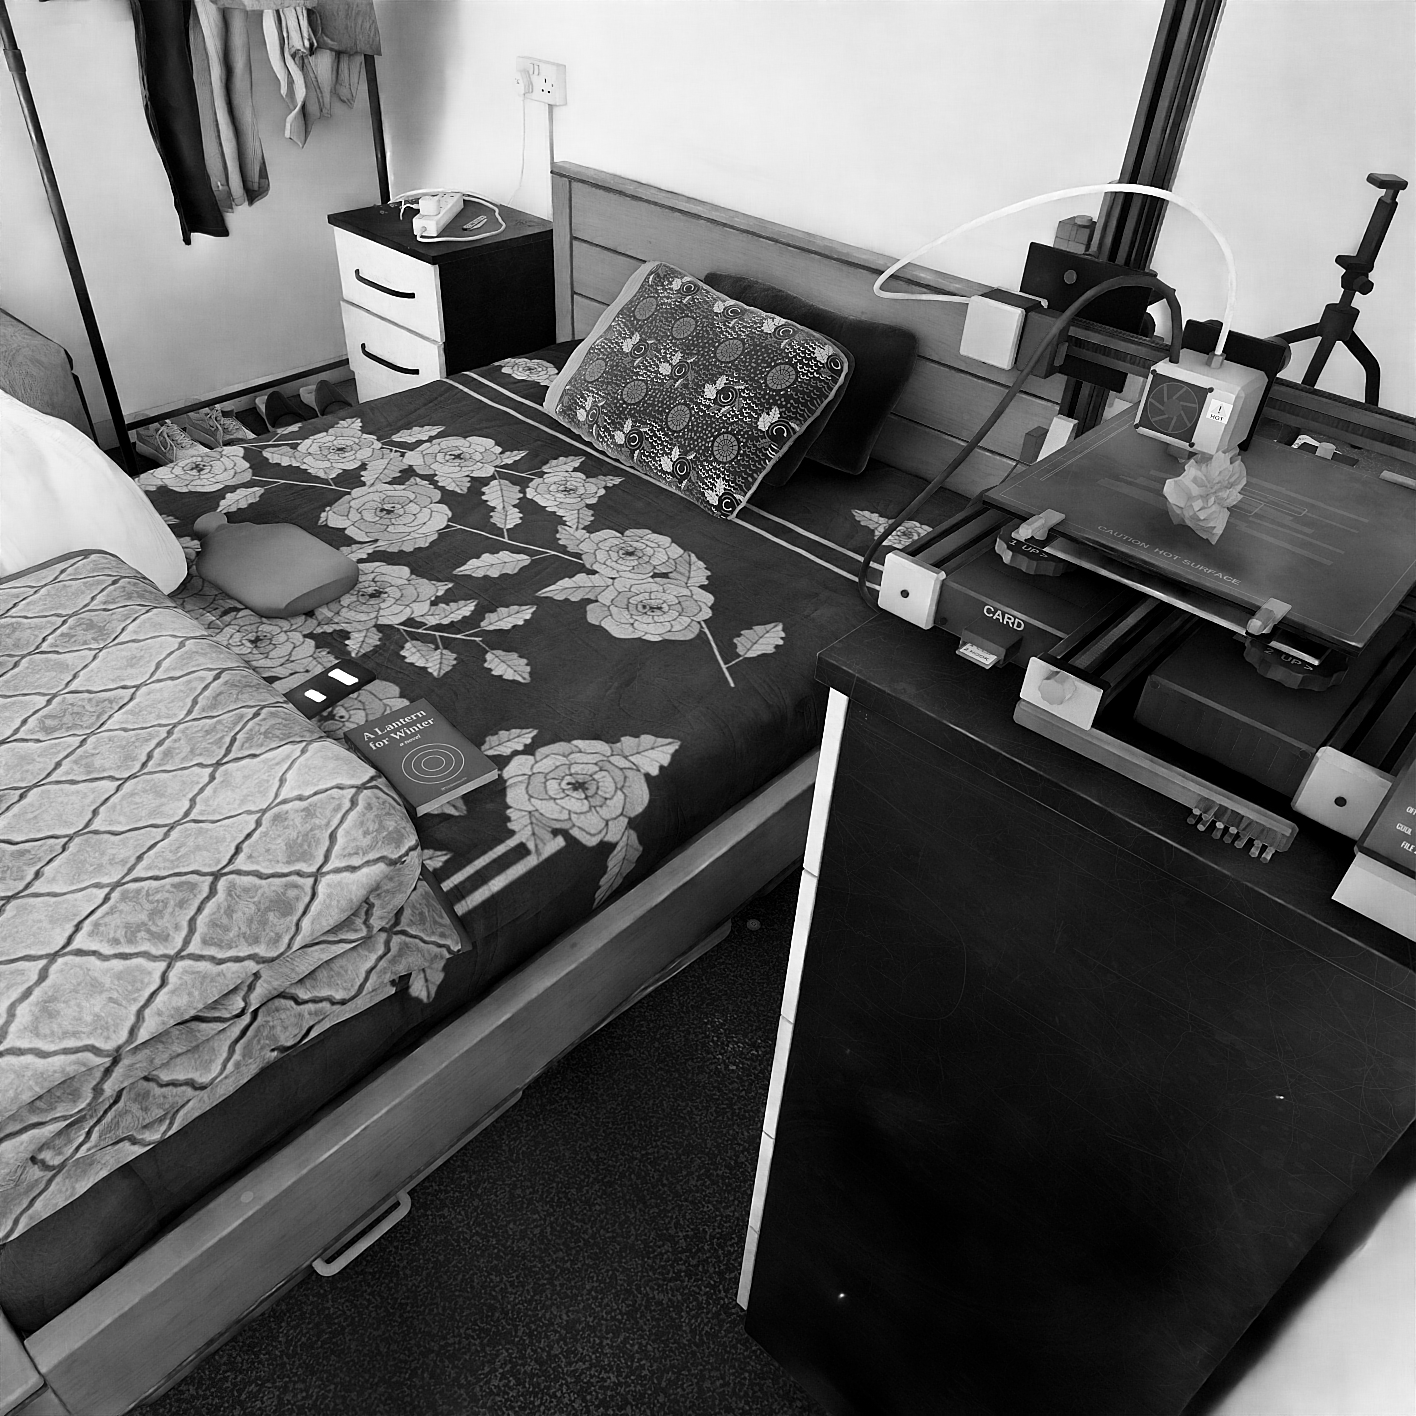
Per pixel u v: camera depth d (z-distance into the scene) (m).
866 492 2.268
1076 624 0.708
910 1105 0.918
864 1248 1.073
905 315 2.260
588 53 2.597
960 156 2.103
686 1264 1.422
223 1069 1.088
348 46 2.705
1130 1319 0.845
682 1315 1.373
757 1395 1.307
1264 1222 0.710
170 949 1.030
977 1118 0.865
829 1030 0.951
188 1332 1.156
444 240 2.700
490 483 2.210
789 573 2.007
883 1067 0.921
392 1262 1.405
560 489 2.209
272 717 1.258
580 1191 1.490
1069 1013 0.747
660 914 1.526
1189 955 0.659
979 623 0.727
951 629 0.756
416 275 2.690
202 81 2.806
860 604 1.935
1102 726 0.704
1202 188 1.849
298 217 3.212
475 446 2.336
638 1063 1.649
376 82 2.947
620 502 2.178
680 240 2.574
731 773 1.677
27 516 1.583
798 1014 0.973
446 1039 1.318
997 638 0.714
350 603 1.852
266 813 1.159
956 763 0.719
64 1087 0.983
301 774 1.183
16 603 1.432
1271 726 0.635
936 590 0.747
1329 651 0.646
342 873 1.112
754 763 1.721
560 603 1.889
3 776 1.187
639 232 2.648
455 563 1.969
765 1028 1.709
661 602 1.905
